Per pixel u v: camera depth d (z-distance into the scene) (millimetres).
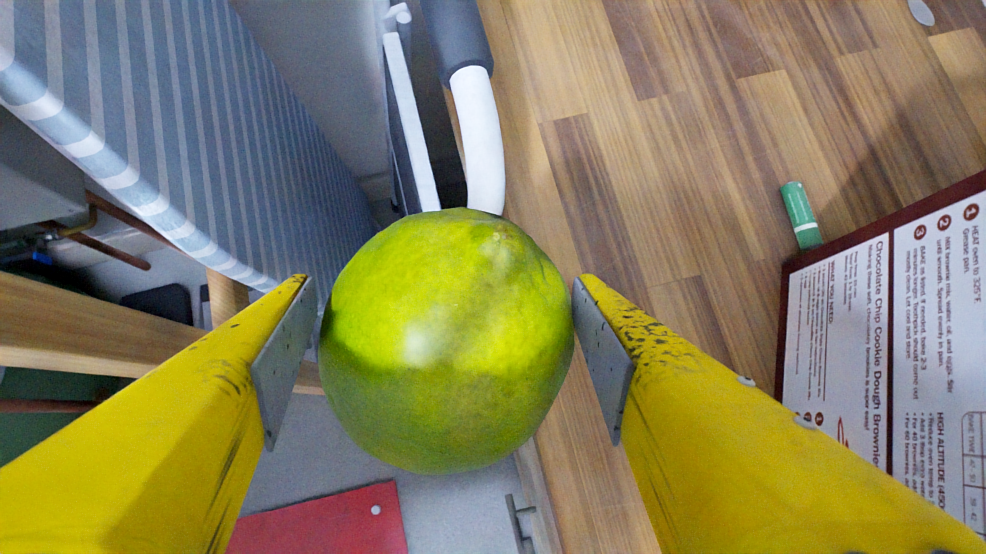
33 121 294
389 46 685
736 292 380
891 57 428
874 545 52
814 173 403
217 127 486
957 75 424
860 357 285
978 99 419
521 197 399
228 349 86
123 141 340
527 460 754
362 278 104
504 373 97
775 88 422
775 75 425
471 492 1186
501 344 97
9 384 945
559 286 110
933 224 254
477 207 308
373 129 1067
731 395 76
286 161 662
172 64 431
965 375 221
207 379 77
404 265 100
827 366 311
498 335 97
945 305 238
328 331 109
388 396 99
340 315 105
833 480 60
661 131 413
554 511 357
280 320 99
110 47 351
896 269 272
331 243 775
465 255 100
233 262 454
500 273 99
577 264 386
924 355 244
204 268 1319
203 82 480
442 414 98
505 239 100
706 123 414
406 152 664
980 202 230
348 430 113
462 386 96
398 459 111
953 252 239
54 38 300
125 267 1321
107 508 55
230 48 569
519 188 401
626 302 106
